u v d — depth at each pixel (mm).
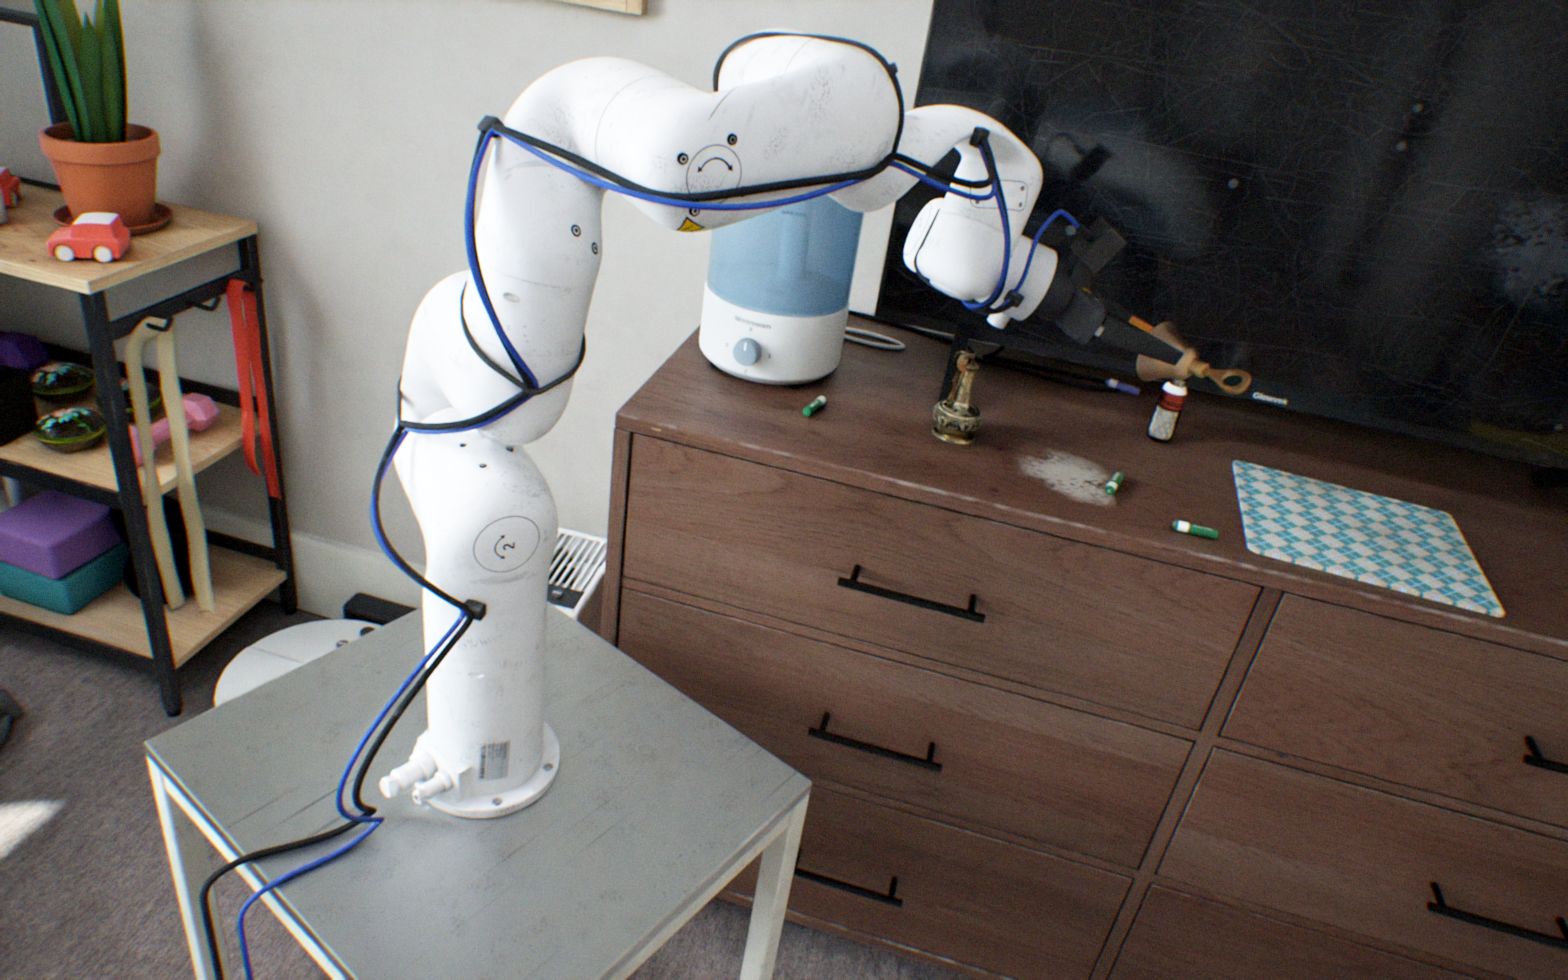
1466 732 1028
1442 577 1030
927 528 1083
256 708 918
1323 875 1149
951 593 1110
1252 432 1295
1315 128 1077
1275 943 1209
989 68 1132
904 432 1164
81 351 1888
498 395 695
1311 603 1010
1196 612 1046
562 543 1618
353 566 1957
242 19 1537
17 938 1385
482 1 1433
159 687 1732
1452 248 1093
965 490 1065
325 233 1665
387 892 775
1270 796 1121
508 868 808
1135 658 1088
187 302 1561
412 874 791
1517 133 1033
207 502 2003
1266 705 1073
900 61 1330
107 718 1738
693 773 921
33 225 1524
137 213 1543
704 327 1234
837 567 1133
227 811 818
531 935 760
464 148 1538
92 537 1792
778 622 1188
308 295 1727
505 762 845
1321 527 1090
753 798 904
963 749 1199
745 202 646
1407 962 1172
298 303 1739
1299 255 1135
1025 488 1086
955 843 1267
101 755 1669
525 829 843
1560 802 1036
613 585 1221
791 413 1168
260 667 1771
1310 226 1119
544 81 683
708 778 918
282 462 1906
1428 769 1057
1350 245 1117
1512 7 989
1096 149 1141
